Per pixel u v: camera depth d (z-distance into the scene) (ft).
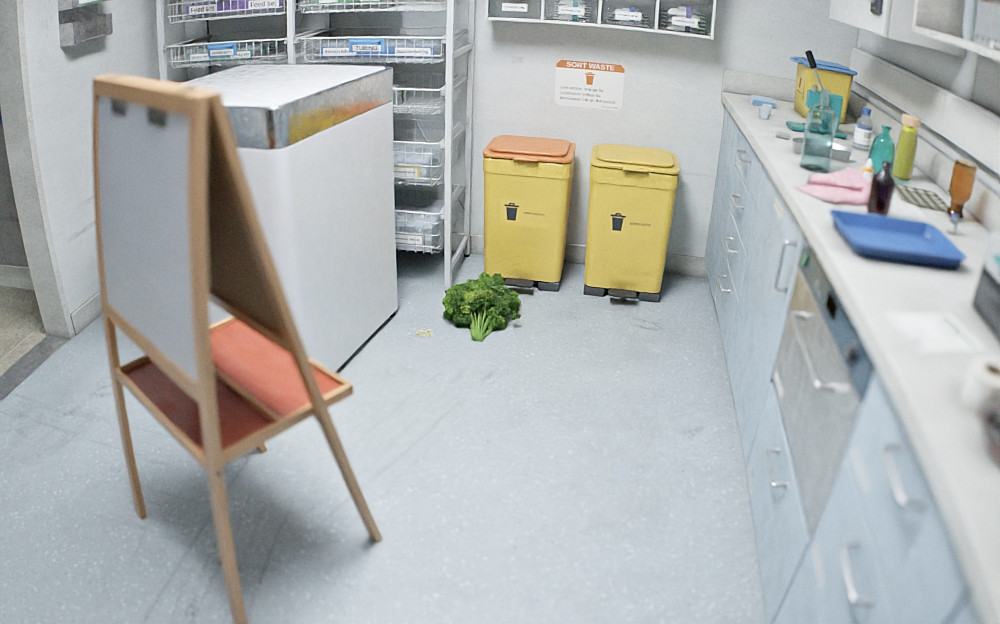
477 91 10.188
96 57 8.213
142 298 4.454
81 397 7.447
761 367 6.311
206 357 3.976
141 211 4.168
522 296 10.160
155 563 5.426
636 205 9.469
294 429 7.278
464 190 10.957
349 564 5.695
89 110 8.324
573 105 10.071
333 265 7.644
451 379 8.255
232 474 6.572
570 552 5.946
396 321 9.398
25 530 5.466
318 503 6.327
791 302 5.489
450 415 7.645
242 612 4.841
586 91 9.942
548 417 7.679
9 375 7.691
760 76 9.352
